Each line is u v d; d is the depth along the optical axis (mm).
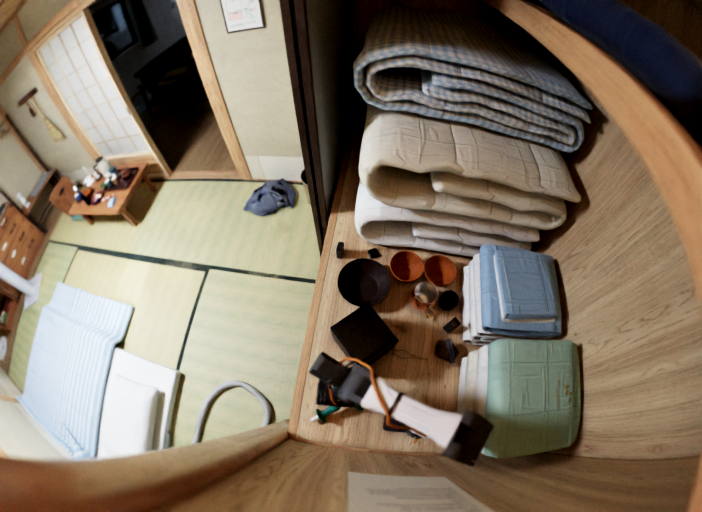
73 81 1194
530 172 628
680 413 202
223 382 1555
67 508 68
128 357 1521
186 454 310
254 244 1987
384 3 917
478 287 822
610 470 280
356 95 1459
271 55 1250
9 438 588
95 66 1142
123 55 2751
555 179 618
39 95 1136
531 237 831
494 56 529
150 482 180
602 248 577
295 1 407
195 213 2137
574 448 504
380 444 754
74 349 1481
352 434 771
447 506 300
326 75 750
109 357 1472
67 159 2023
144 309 1760
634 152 414
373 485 408
